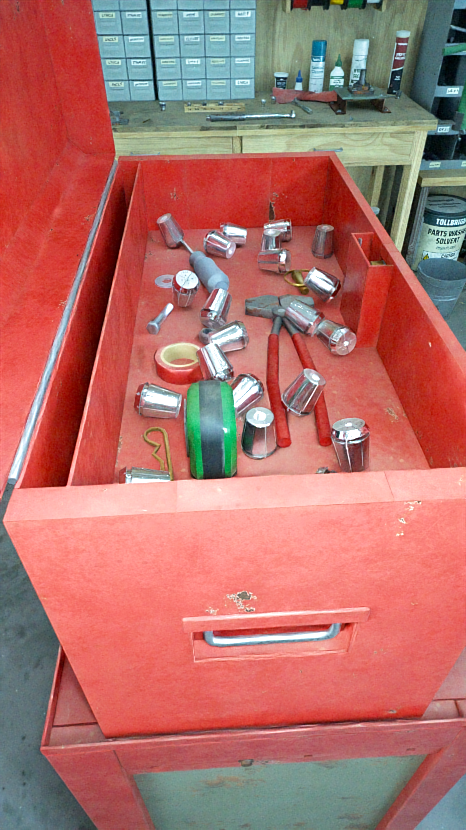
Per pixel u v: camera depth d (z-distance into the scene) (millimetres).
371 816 838
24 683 1406
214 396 425
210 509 305
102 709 486
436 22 2284
